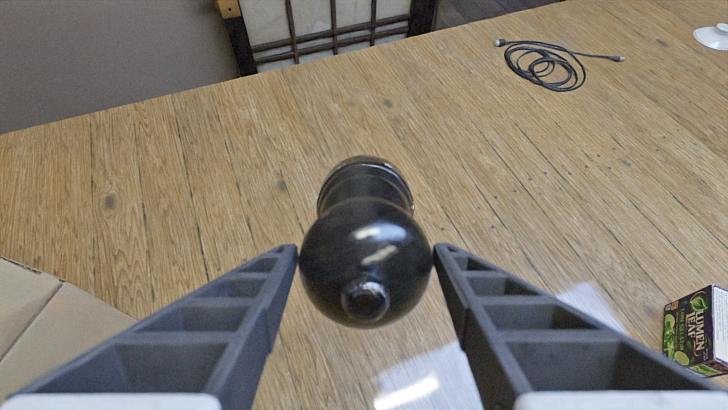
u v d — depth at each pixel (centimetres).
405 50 72.4
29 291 28.8
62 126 60.0
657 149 59.3
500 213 52.3
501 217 52.0
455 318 10.2
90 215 51.1
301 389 39.8
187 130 60.0
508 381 6.7
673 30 77.5
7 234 49.3
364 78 67.6
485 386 8.0
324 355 41.7
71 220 50.6
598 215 52.4
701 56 72.8
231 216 51.4
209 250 48.5
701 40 75.0
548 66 69.8
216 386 6.6
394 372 40.9
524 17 79.3
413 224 12.6
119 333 8.2
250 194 53.4
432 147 58.8
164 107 62.8
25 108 75.7
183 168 55.8
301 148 58.3
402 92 65.7
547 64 70.4
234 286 10.9
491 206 52.9
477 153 58.3
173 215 51.3
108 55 73.5
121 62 75.5
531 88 66.9
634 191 54.8
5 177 54.4
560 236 50.5
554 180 55.6
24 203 52.0
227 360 7.2
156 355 8.0
